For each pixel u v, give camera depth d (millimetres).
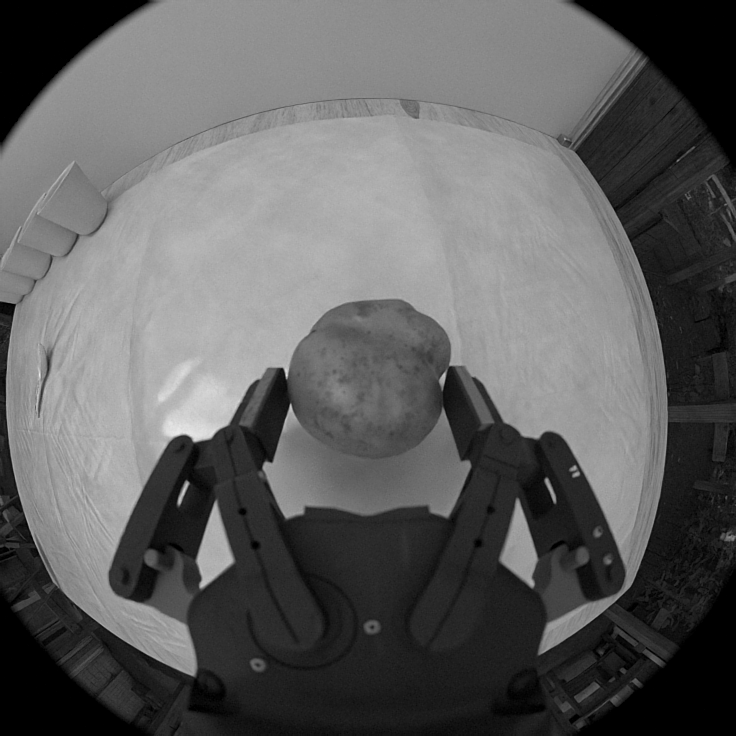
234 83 128
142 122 117
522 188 176
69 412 141
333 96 184
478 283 160
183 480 58
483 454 64
